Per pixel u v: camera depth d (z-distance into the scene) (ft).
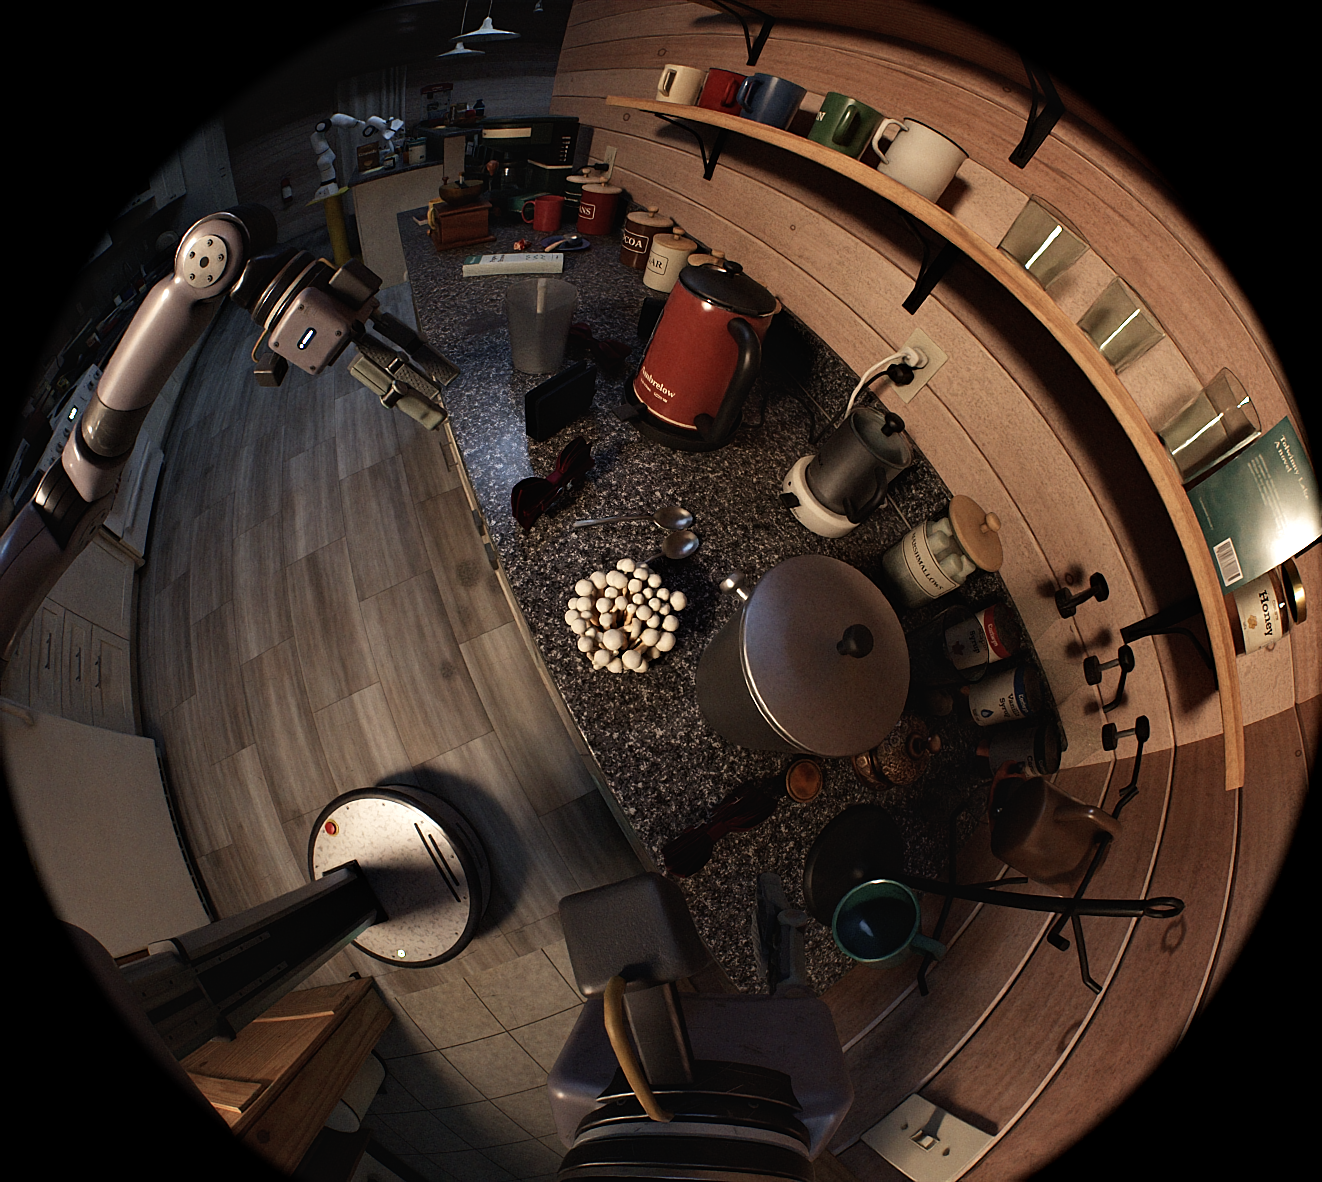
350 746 3.403
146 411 0.368
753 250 1.910
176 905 1.371
